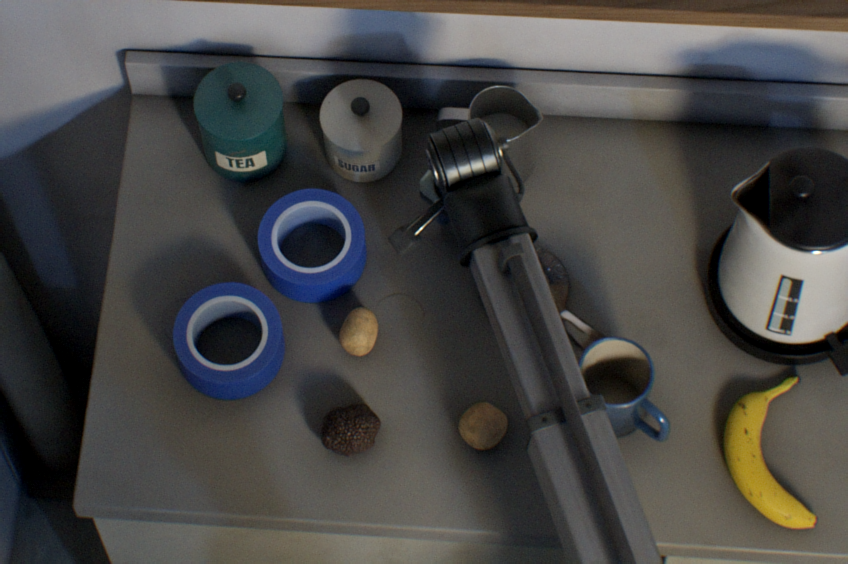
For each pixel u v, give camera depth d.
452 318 2.597
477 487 2.501
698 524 2.469
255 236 2.657
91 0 2.622
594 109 2.691
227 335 2.601
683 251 2.621
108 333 2.609
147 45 2.697
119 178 2.991
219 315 2.600
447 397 2.552
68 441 3.402
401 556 2.624
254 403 2.561
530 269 2.352
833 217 2.384
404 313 2.602
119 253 2.656
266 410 2.556
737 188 2.417
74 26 2.674
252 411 2.556
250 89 2.623
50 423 3.316
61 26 2.676
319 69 2.676
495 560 2.608
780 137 2.683
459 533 2.483
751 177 2.422
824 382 2.538
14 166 2.987
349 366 2.576
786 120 2.675
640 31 2.578
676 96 2.650
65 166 2.975
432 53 2.657
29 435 3.364
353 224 2.608
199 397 2.567
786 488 2.483
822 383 2.538
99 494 2.520
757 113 2.667
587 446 2.244
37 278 3.275
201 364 2.536
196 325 2.573
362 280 2.624
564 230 2.641
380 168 2.661
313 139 2.713
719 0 2.163
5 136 2.919
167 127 2.731
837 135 2.681
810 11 2.153
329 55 2.681
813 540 2.455
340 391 2.562
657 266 2.614
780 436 2.511
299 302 2.615
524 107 2.628
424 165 2.690
